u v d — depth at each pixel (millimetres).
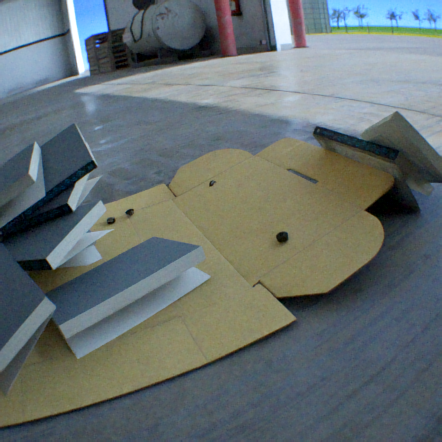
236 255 421
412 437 190
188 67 3741
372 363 260
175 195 600
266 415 237
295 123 939
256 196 513
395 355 261
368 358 266
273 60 3122
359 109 1019
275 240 419
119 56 8579
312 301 342
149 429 235
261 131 906
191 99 1551
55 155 453
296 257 383
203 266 416
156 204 588
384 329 290
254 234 442
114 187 701
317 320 317
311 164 530
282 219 448
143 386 271
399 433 196
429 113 922
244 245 431
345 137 475
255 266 394
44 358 305
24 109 3432
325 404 236
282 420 230
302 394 248
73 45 16221
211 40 6003
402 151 393
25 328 266
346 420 219
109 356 305
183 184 615
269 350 295
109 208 604
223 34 4581
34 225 426
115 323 344
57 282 423
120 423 241
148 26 5397
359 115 952
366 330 294
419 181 429
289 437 216
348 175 472
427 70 1894
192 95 1662
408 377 238
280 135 853
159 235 496
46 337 333
